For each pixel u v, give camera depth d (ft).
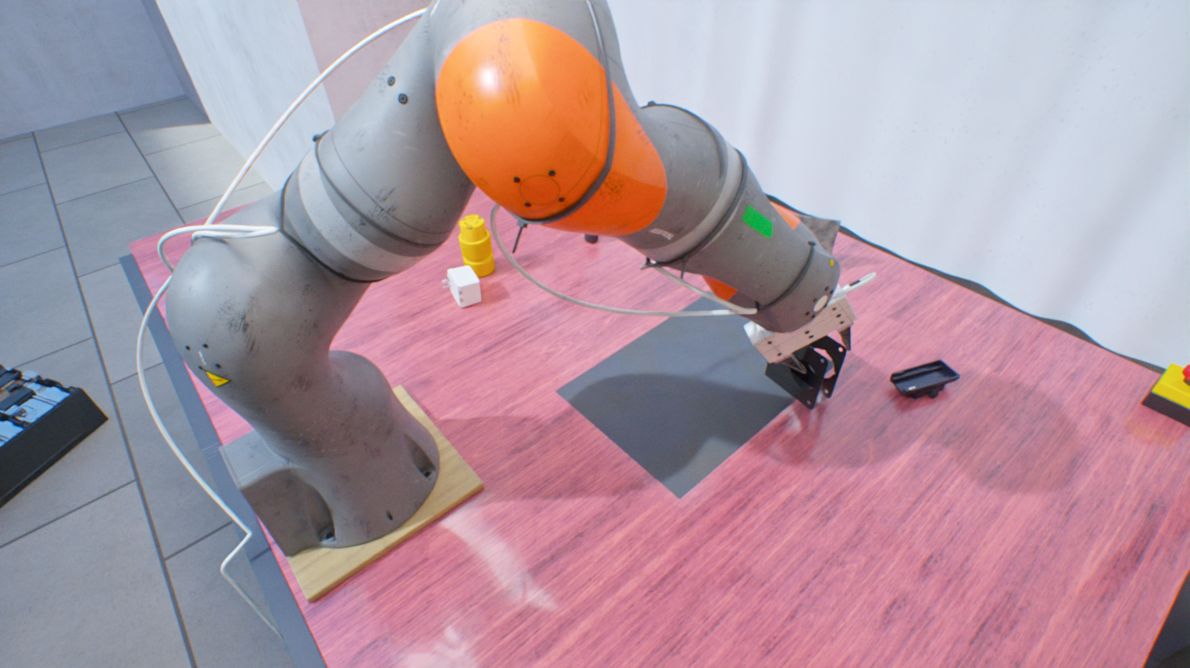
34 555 5.573
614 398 3.402
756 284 2.010
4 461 5.920
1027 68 3.293
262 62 7.276
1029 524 2.739
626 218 1.515
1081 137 3.245
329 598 2.593
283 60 6.508
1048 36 3.163
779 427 3.207
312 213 1.661
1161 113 2.940
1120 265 3.395
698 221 1.748
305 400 2.204
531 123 1.202
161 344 3.906
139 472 6.244
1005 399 3.299
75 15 12.857
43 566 5.487
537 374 3.568
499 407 3.383
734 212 1.814
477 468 3.076
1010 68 3.345
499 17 1.224
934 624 2.427
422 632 2.473
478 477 2.984
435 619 2.511
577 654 2.388
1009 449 3.050
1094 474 2.924
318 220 1.661
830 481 2.946
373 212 1.601
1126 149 3.099
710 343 3.717
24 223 10.256
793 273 2.017
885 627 2.424
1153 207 3.168
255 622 5.039
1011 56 3.315
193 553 5.533
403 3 5.893
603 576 2.625
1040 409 3.238
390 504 2.726
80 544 5.642
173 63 13.921
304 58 5.887
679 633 2.435
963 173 3.780
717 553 2.686
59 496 6.054
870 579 2.574
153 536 5.679
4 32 12.315
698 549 2.704
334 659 2.406
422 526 2.817
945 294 3.997
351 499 2.619
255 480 2.444
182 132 13.008
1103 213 3.303
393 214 1.609
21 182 11.446
